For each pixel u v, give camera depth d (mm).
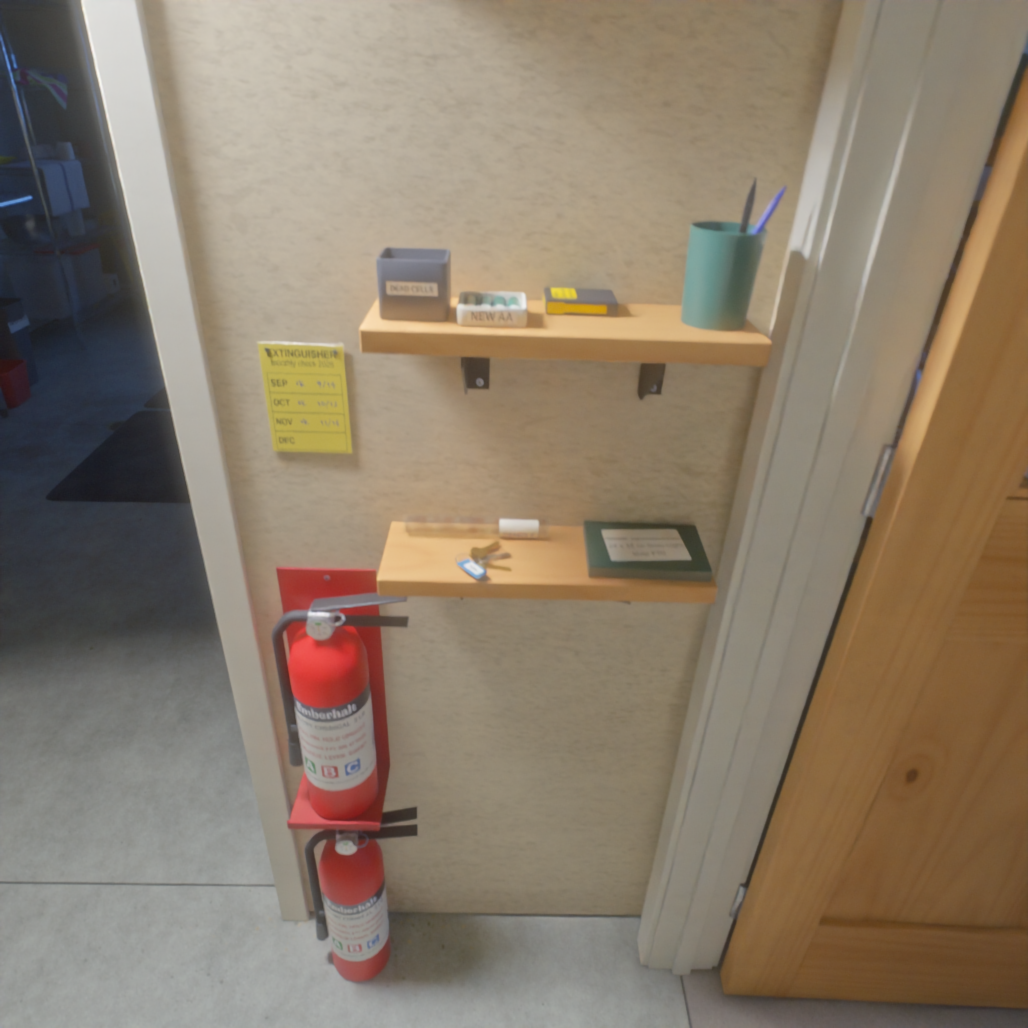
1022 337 709
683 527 965
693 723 1080
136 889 1487
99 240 4413
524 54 712
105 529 2637
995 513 811
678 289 830
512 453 935
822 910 1202
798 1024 1315
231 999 1318
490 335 717
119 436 3280
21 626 2168
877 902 1207
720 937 1335
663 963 1379
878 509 852
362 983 1348
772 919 1219
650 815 1307
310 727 1027
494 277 821
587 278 823
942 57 623
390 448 930
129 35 690
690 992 1355
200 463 923
